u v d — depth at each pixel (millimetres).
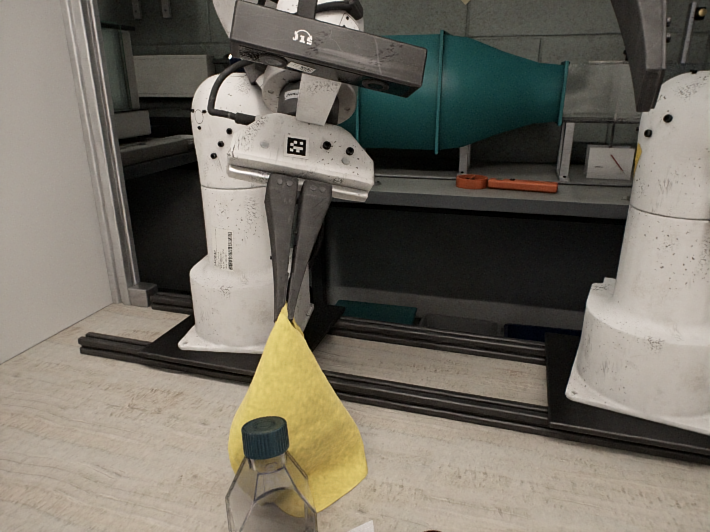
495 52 1215
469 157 1443
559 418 460
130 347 595
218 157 521
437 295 1743
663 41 147
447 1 1481
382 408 519
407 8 1515
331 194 393
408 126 1294
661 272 437
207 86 509
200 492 415
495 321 1717
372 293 1806
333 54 331
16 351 618
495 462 446
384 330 639
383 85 348
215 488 419
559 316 1654
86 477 431
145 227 1974
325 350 628
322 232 659
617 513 394
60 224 660
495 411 483
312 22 327
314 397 377
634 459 449
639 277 452
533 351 591
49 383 563
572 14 1410
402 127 1298
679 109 404
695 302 437
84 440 475
